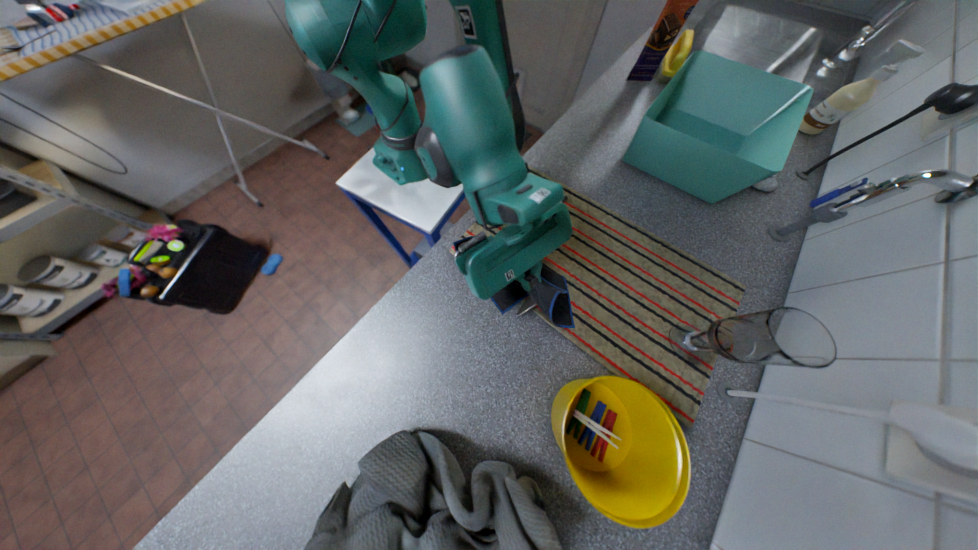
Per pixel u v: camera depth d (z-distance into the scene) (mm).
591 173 522
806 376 309
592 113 601
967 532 170
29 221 1009
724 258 437
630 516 238
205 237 1149
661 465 270
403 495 261
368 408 347
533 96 1731
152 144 1369
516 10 1396
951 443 180
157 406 1148
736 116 547
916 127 399
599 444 314
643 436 306
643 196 495
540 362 369
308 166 1764
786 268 427
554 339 383
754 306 401
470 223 474
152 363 1227
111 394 1171
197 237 1147
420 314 402
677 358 366
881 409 239
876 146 442
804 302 372
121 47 1129
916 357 241
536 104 1763
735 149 542
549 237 338
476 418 341
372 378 363
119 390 1178
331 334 1275
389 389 357
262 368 1211
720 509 299
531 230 303
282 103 1718
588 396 337
